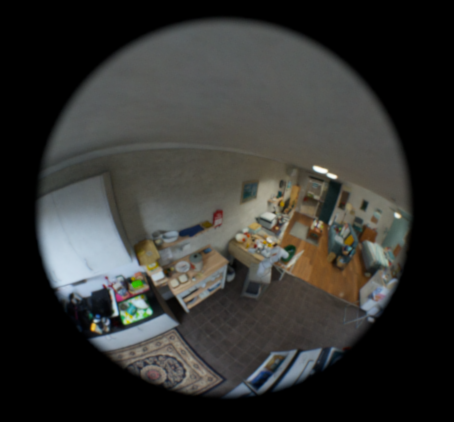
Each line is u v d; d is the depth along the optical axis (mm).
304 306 1385
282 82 97
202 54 56
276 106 187
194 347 833
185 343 866
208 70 91
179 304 1515
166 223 1205
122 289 731
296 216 5096
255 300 1700
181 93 155
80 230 352
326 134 235
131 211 877
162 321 813
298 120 226
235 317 1394
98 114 107
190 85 130
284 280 2071
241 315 1427
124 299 731
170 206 1180
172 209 1209
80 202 336
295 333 930
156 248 1032
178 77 100
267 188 2750
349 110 75
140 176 850
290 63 51
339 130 165
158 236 1034
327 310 1106
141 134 443
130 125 271
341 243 2210
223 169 1541
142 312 687
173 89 134
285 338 898
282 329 1072
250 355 727
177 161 1063
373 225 2359
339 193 3721
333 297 1316
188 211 1374
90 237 418
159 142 818
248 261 1982
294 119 229
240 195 2023
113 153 589
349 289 1286
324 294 1480
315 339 668
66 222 257
